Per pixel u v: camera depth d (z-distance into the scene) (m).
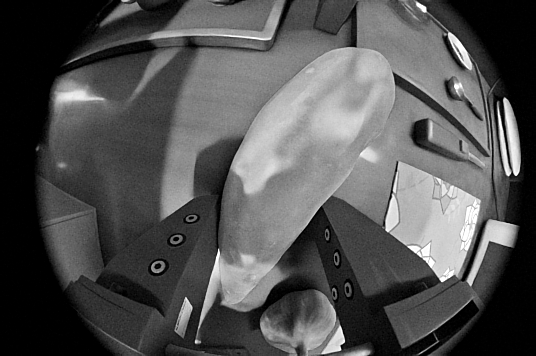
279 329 0.083
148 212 0.105
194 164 0.108
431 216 0.129
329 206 0.087
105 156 0.098
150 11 0.085
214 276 0.112
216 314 0.114
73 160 0.091
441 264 0.137
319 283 0.121
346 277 0.052
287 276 0.118
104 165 0.098
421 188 0.125
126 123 0.099
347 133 0.062
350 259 0.053
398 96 0.121
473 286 0.120
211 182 0.109
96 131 0.095
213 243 0.079
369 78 0.063
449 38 0.107
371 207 0.122
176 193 0.107
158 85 0.101
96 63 0.087
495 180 0.159
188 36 0.088
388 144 0.122
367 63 0.064
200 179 0.109
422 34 0.116
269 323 0.088
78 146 0.092
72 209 0.073
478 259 0.134
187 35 0.087
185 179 0.107
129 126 0.100
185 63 0.102
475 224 0.150
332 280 0.065
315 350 0.127
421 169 0.127
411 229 0.126
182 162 0.107
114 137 0.098
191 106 0.105
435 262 0.135
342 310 0.050
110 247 0.101
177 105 0.104
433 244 0.132
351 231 0.068
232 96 0.108
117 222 0.101
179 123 0.105
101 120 0.095
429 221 0.129
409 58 0.114
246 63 0.108
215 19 0.095
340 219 0.077
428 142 0.111
